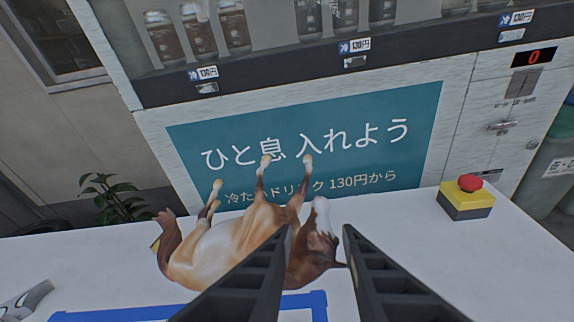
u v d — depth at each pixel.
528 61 0.444
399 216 0.480
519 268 0.355
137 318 0.386
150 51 0.512
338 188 0.616
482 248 0.392
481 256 0.381
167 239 0.241
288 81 0.451
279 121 0.499
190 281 0.179
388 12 0.422
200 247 0.182
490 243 0.397
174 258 0.190
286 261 0.114
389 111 0.495
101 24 0.390
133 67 0.457
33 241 0.605
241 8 0.422
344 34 0.445
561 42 0.427
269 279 0.081
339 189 0.618
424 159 0.572
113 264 0.495
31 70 1.065
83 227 1.707
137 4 0.461
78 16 0.376
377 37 0.412
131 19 0.473
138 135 1.294
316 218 0.132
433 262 0.386
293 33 0.503
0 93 1.130
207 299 0.074
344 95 0.472
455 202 0.432
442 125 0.520
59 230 1.222
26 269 0.523
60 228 1.235
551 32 0.417
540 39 0.423
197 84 0.448
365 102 0.481
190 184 0.590
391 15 0.427
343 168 0.578
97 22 0.383
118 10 0.437
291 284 0.119
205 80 0.444
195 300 0.072
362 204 0.527
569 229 1.114
